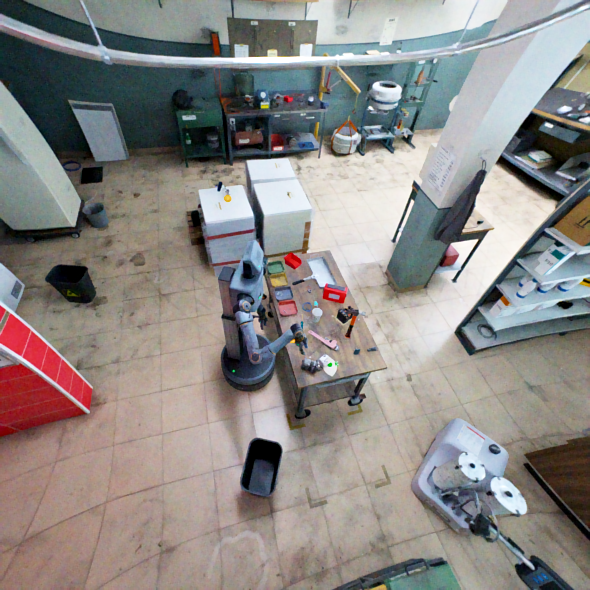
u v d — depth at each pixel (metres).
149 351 3.330
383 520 2.521
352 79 5.783
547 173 5.601
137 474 2.621
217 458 2.733
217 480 2.628
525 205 5.422
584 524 2.601
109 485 2.569
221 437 2.842
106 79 4.949
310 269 3.001
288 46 5.162
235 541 2.388
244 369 2.981
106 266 4.037
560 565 2.539
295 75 5.500
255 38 4.985
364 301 3.917
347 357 2.436
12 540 2.435
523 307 2.890
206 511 2.490
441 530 2.521
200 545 2.367
